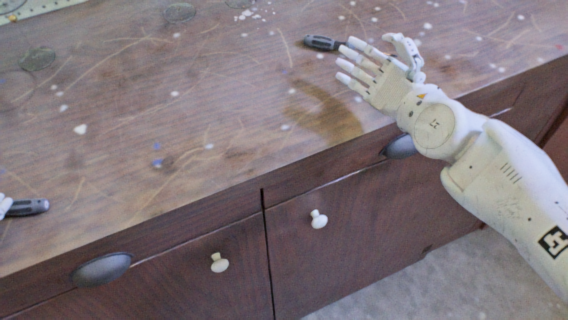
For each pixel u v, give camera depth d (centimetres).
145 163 71.9
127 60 86.2
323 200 87.2
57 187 69.7
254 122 76.2
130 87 81.9
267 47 87.2
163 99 80.0
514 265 155.5
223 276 94.0
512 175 47.8
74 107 79.5
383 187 94.8
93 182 70.1
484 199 49.8
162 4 96.2
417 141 58.4
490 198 49.2
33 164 72.4
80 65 85.8
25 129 76.8
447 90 79.3
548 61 83.0
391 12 92.4
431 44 86.4
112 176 70.6
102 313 83.2
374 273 142.2
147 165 71.7
